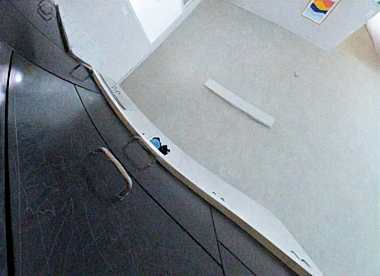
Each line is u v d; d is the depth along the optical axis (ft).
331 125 1.987
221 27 7.506
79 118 0.702
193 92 5.324
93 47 4.119
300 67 4.470
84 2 3.298
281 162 2.067
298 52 5.034
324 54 4.224
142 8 10.073
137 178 0.490
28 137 0.245
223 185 1.874
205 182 1.761
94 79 1.718
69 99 0.795
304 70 4.271
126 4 4.548
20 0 0.975
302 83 3.912
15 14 0.759
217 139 3.649
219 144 3.477
